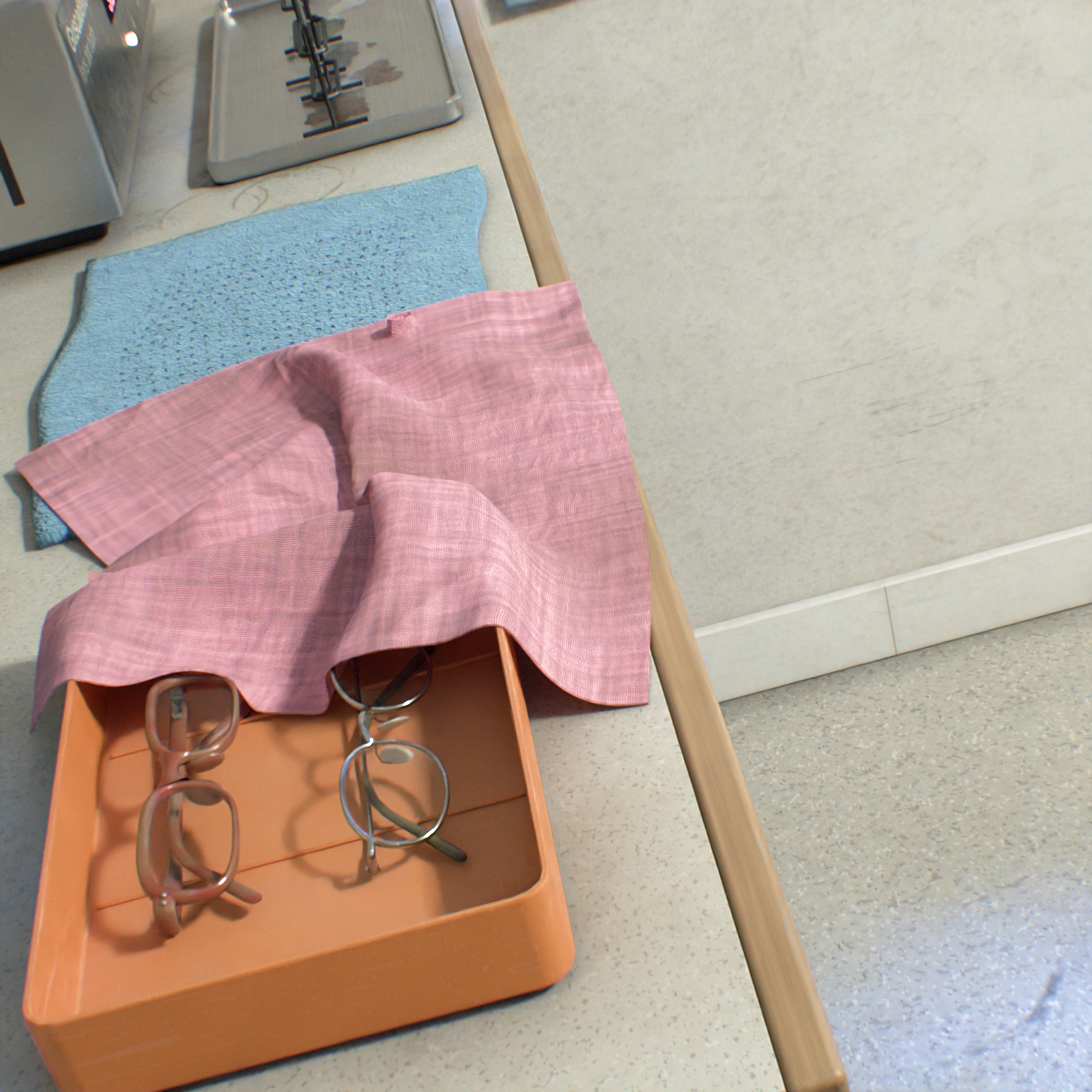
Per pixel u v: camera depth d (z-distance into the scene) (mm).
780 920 629
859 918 1916
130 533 932
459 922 604
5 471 1029
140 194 1339
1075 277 2059
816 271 2020
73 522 948
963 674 2190
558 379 958
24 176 1242
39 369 1130
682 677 747
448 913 658
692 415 2082
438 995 617
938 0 1900
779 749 2155
